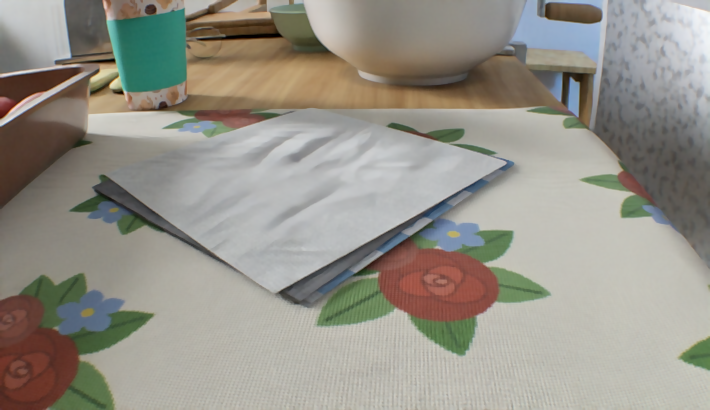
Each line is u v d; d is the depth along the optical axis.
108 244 0.265
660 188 0.898
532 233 0.263
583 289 0.217
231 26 0.849
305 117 0.431
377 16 0.460
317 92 0.522
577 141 0.367
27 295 0.222
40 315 0.209
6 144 0.296
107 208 0.303
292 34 0.699
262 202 0.294
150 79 0.476
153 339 0.198
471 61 0.506
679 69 0.800
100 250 0.259
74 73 0.426
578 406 0.159
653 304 0.200
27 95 0.433
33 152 0.333
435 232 0.268
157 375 0.180
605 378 0.169
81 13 0.726
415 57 0.484
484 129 0.407
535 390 0.168
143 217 0.289
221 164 0.347
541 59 1.341
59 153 0.374
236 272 0.240
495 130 0.405
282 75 0.595
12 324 0.202
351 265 0.238
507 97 0.494
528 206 0.289
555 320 0.201
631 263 0.229
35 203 0.313
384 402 0.168
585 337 0.190
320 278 0.229
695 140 0.785
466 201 0.297
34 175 0.340
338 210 0.283
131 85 0.480
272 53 0.722
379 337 0.198
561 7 0.672
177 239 0.268
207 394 0.173
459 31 0.463
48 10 1.540
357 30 0.479
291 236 0.260
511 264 0.239
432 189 0.303
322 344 0.196
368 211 0.281
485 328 0.200
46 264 0.247
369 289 0.226
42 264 0.247
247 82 0.572
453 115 0.441
